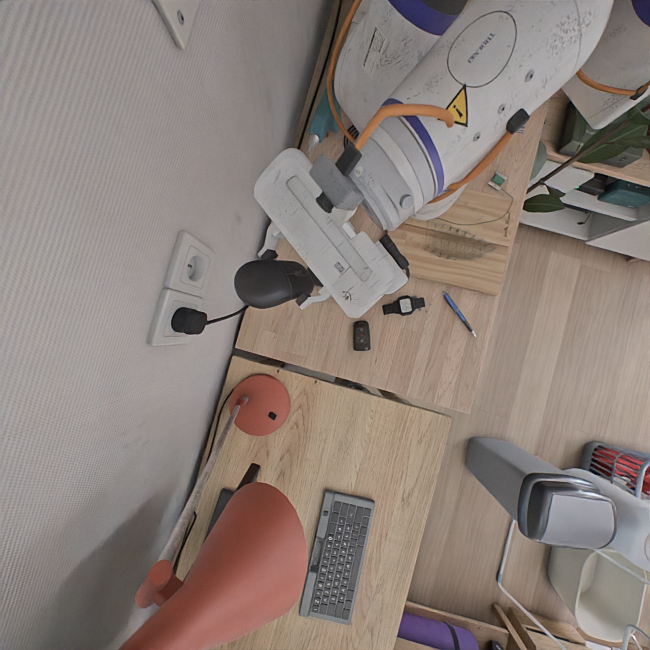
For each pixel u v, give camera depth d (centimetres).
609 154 60.8
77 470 23.6
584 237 117.1
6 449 17.3
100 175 18.5
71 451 22.4
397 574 51.5
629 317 127.7
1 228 14.1
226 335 50.0
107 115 17.9
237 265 46.2
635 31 29.2
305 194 23.8
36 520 20.9
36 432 19.0
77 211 17.6
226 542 18.9
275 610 18.7
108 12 16.3
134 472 32.4
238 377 52.7
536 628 115.3
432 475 52.2
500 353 126.9
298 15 43.0
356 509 50.5
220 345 48.5
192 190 28.7
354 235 23.1
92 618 32.1
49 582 23.9
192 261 33.2
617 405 126.2
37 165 14.9
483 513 124.2
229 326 50.3
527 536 85.4
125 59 18.0
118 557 34.1
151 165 22.5
